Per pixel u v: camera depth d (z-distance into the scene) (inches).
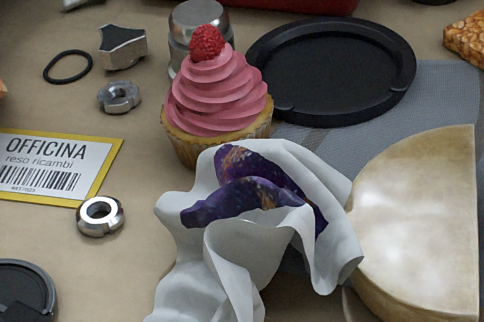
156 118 25.05
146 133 24.64
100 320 20.23
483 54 25.08
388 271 19.11
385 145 23.55
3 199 23.23
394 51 25.74
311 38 26.90
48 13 29.28
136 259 21.46
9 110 25.84
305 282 20.58
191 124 22.43
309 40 26.84
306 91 25.14
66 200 22.97
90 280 21.09
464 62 25.75
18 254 21.84
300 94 25.07
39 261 21.63
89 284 21.01
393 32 26.18
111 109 25.15
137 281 20.97
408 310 18.59
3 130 25.15
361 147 23.56
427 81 25.26
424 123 24.03
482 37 25.56
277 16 28.07
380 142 23.64
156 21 28.40
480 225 21.33
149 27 28.19
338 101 24.74
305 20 26.92
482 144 23.29
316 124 24.14
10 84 26.72
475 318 18.10
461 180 20.65
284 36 26.58
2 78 26.97
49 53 27.67
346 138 23.85
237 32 27.62
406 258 19.28
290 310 20.05
